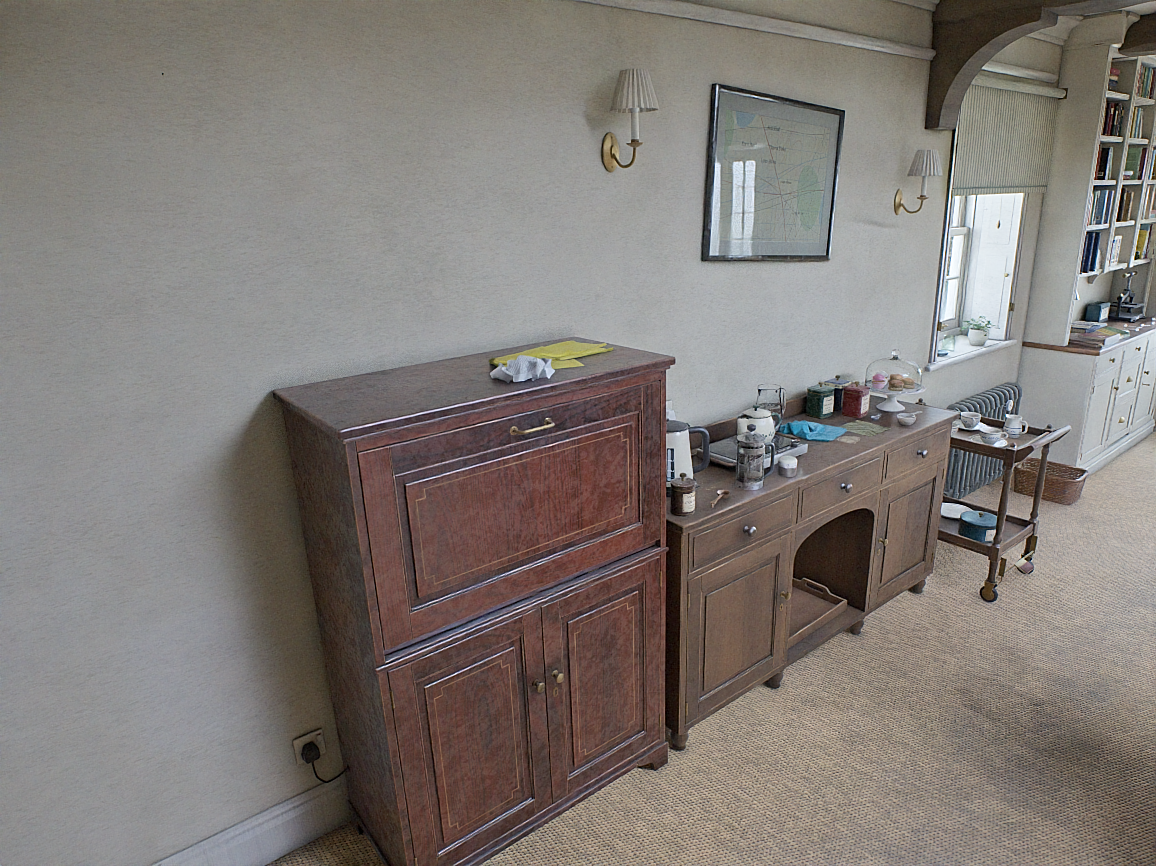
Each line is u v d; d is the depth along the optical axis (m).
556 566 1.945
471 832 1.988
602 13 2.180
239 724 1.984
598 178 2.308
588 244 2.342
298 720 2.091
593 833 2.183
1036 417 4.626
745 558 2.429
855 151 3.089
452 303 2.095
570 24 2.122
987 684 2.759
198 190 1.639
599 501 1.992
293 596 1.999
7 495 1.544
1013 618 3.172
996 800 2.229
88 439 1.616
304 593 2.017
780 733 2.560
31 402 1.535
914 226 3.506
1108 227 4.494
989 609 3.248
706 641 2.406
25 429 1.539
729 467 2.574
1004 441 3.248
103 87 1.487
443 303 2.078
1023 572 3.301
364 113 1.825
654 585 2.208
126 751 1.814
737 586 2.442
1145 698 2.634
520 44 2.041
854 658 2.953
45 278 1.502
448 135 1.973
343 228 1.859
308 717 2.109
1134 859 1.999
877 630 3.134
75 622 1.680
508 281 2.192
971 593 3.383
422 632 1.730
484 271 2.135
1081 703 2.629
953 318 4.583
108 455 1.648
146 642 1.788
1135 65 4.199
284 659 2.023
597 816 2.244
